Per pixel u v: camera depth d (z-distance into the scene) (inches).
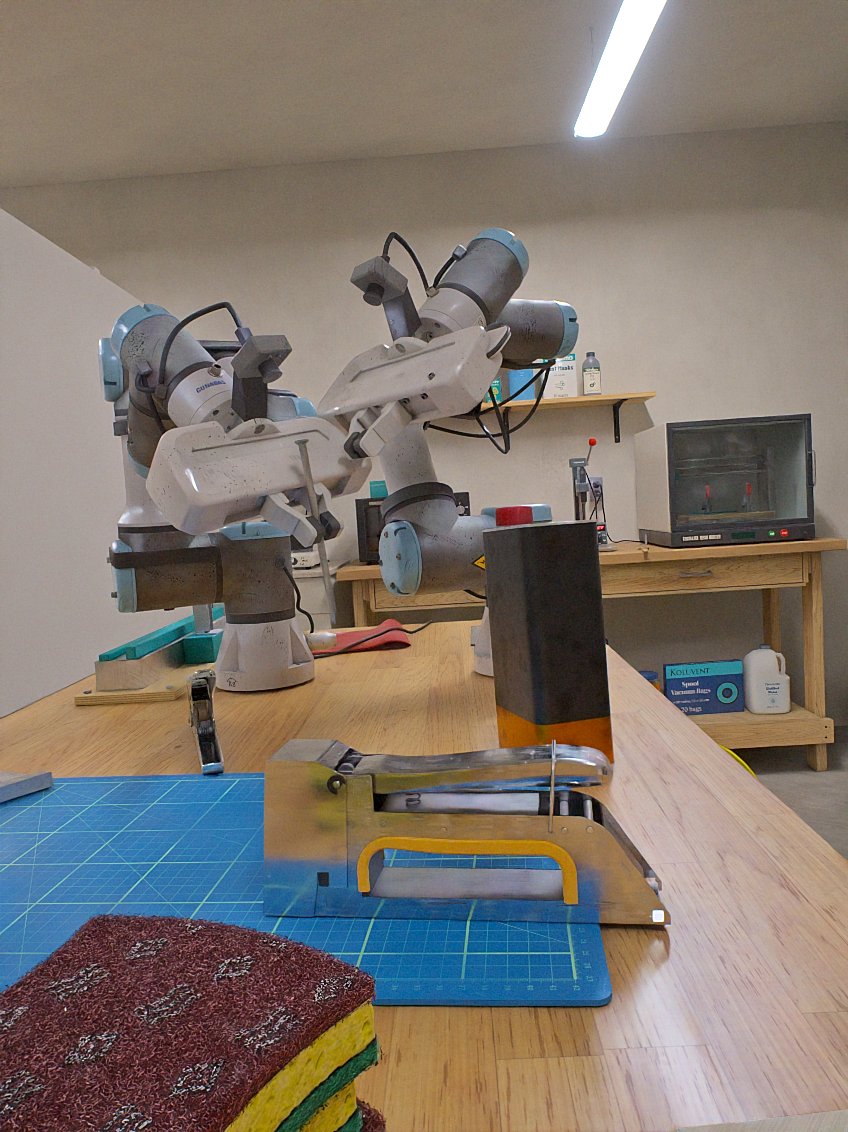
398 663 43.14
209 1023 8.69
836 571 135.80
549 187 132.29
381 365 28.46
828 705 137.62
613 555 111.00
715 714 119.65
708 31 102.13
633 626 137.56
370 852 15.92
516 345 33.25
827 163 130.68
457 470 136.37
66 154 124.35
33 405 71.88
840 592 136.06
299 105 114.17
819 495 134.89
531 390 128.89
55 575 73.97
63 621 74.93
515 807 15.97
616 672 37.54
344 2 91.60
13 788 24.55
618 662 39.73
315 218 133.80
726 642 137.30
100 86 105.73
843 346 132.88
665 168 131.50
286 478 24.90
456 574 36.18
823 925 15.05
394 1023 13.02
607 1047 12.12
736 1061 11.64
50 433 74.69
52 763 28.78
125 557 35.69
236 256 134.67
